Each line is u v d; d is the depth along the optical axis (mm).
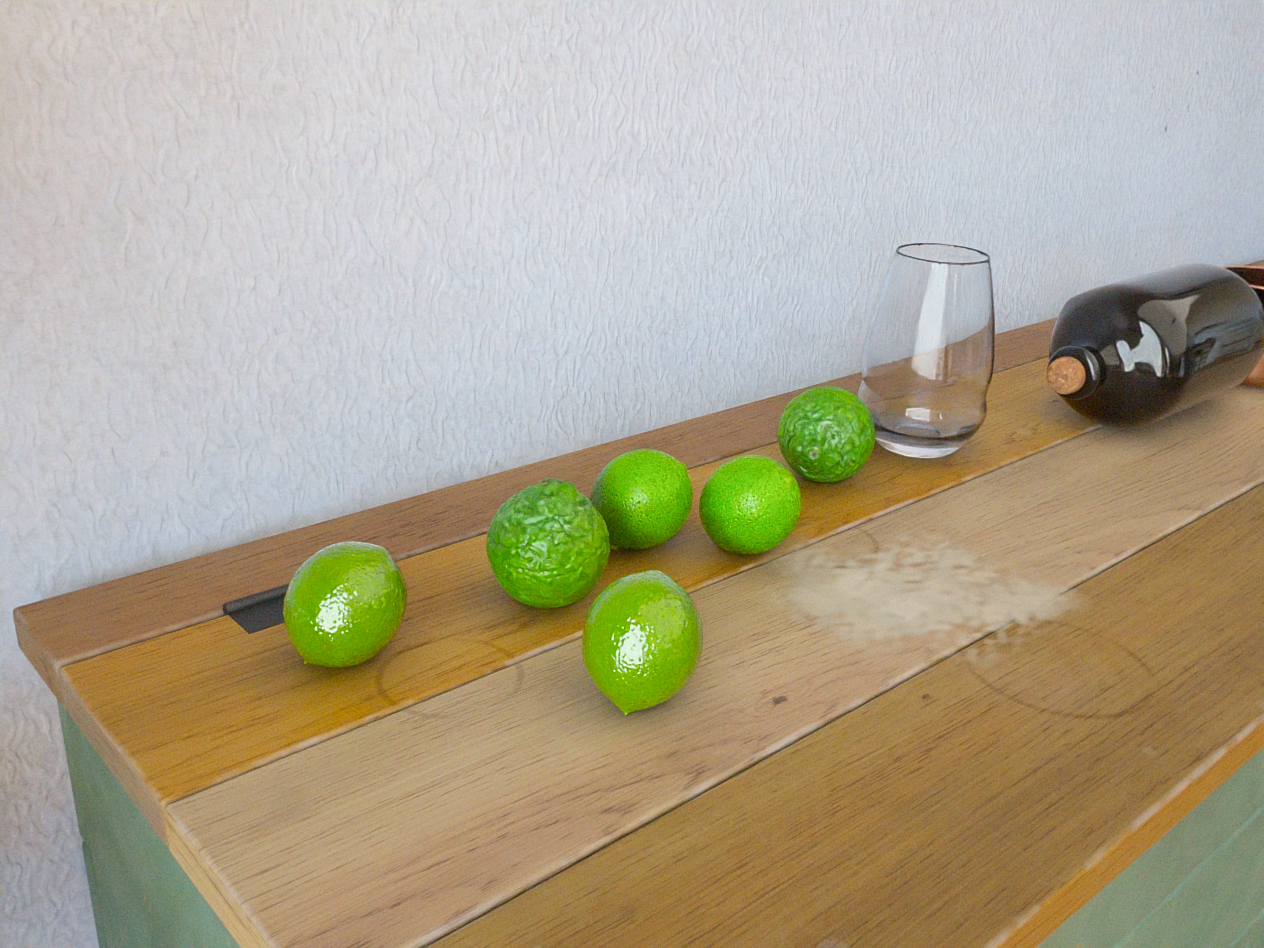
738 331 913
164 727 497
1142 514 739
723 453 807
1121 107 1187
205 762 476
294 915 402
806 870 432
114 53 559
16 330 569
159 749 483
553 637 576
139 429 624
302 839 437
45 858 667
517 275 756
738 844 444
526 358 783
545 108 730
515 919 404
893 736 511
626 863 432
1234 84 1336
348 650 522
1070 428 880
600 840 443
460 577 628
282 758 485
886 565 660
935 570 658
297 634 523
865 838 449
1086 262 1240
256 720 504
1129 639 596
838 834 451
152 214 594
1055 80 1093
